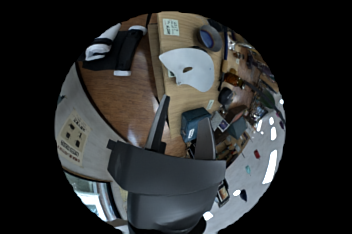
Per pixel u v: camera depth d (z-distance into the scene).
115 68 0.331
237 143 2.455
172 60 0.134
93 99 0.493
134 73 0.575
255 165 0.705
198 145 0.088
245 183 0.554
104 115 0.760
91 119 0.476
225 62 0.144
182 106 0.322
